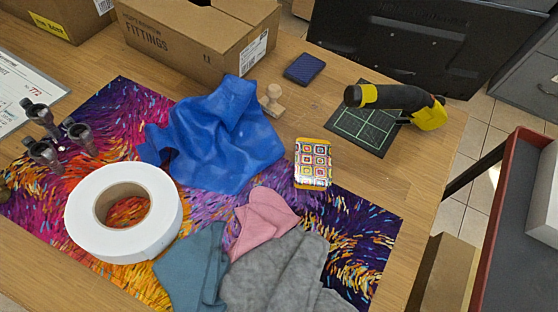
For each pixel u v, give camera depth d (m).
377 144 0.662
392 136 0.677
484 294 0.557
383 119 0.697
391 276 0.536
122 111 0.634
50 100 0.622
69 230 0.460
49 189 0.541
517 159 0.714
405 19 1.491
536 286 0.574
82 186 0.494
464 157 1.726
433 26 1.500
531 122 1.914
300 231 0.540
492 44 1.532
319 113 0.690
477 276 0.566
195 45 0.605
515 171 0.697
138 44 0.701
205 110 0.575
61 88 0.639
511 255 0.598
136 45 0.708
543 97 1.839
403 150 0.667
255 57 0.706
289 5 2.203
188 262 0.485
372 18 1.503
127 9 0.629
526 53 1.711
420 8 1.436
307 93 0.715
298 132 0.660
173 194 0.504
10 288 0.465
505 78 1.858
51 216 0.519
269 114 0.674
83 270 0.488
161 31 0.626
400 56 1.643
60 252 0.496
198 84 0.692
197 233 0.520
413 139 0.685
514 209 0.649
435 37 1.522
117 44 0.724
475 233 1.511
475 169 0.844
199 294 0.461
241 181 0.564
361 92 0.533
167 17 0.616
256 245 0.509
